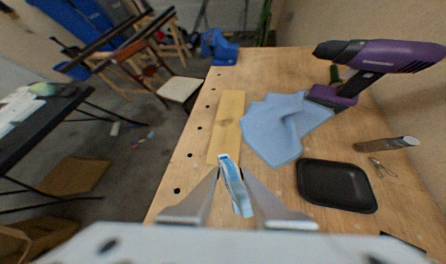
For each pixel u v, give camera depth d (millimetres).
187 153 346
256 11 2212
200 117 411
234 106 399
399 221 229
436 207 235
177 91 1103
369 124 338
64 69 968
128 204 1032
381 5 411
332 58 245
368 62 219
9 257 871
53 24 1904
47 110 721
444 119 246
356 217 238
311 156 308
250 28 2493
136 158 1253
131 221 965
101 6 1999
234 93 431
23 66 1704
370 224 231
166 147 1286
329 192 263
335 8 656
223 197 279
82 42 2260
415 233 219
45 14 1817
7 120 685
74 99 757
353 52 219
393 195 251
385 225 229
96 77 2183
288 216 57
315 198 257
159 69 2115
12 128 665
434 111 260
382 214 237
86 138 1460
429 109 268
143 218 968
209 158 314
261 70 513
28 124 672
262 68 519
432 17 287
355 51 217
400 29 346
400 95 322
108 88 1965
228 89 471
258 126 366
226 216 260
